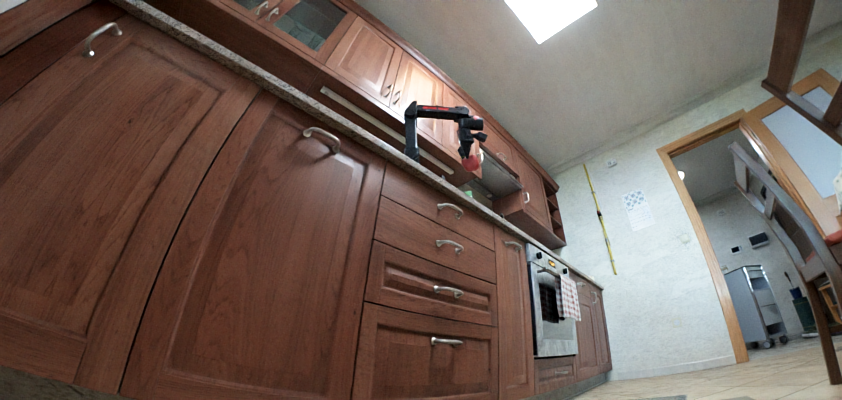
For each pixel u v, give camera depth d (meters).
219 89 0.564
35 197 0.234
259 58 1.151
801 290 1.970
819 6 0.950
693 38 1.594
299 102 0.707
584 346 1.545
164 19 0.457
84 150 0.310
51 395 0.196
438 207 0.986
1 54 0.204
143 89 0.419
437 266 0.873
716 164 2.819
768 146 1.400
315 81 1.286
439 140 1.652
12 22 0.198
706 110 1.978
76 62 0.313
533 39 1.962
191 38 0.508
